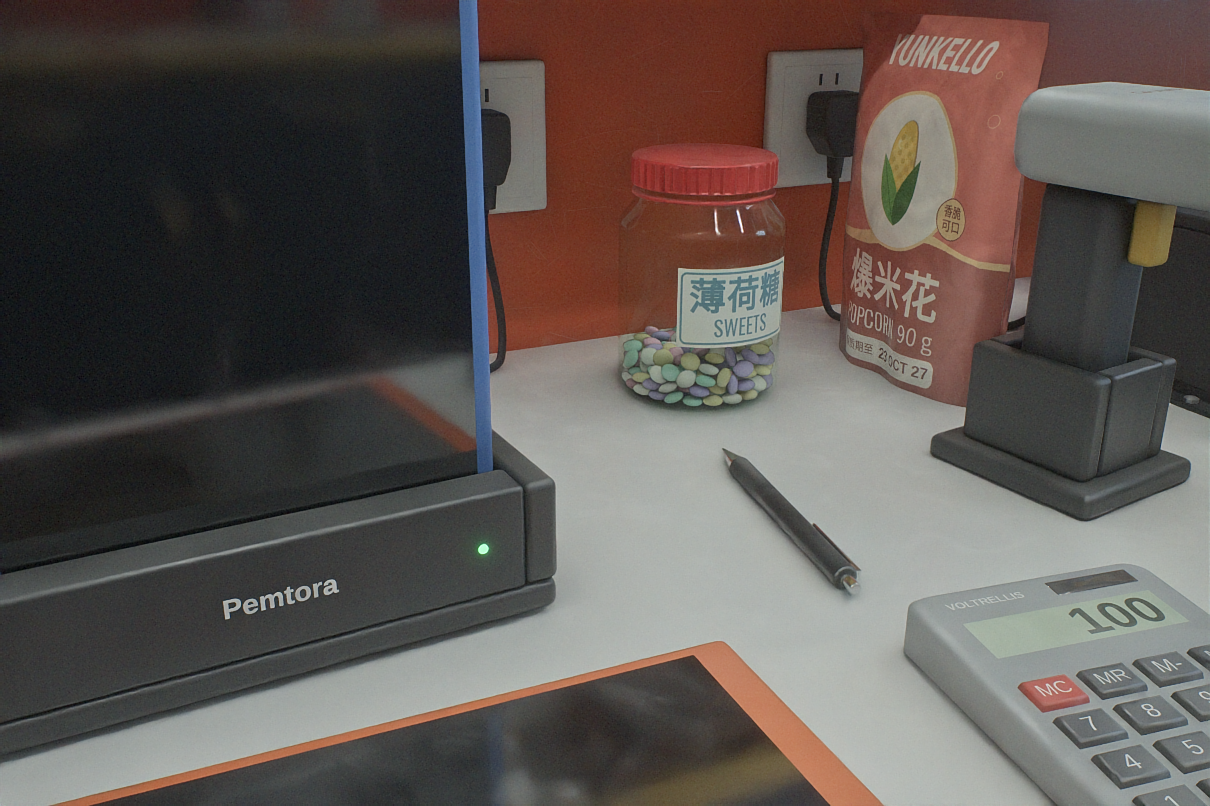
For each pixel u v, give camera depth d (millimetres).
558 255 718
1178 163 444
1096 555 477
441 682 392
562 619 430
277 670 384
